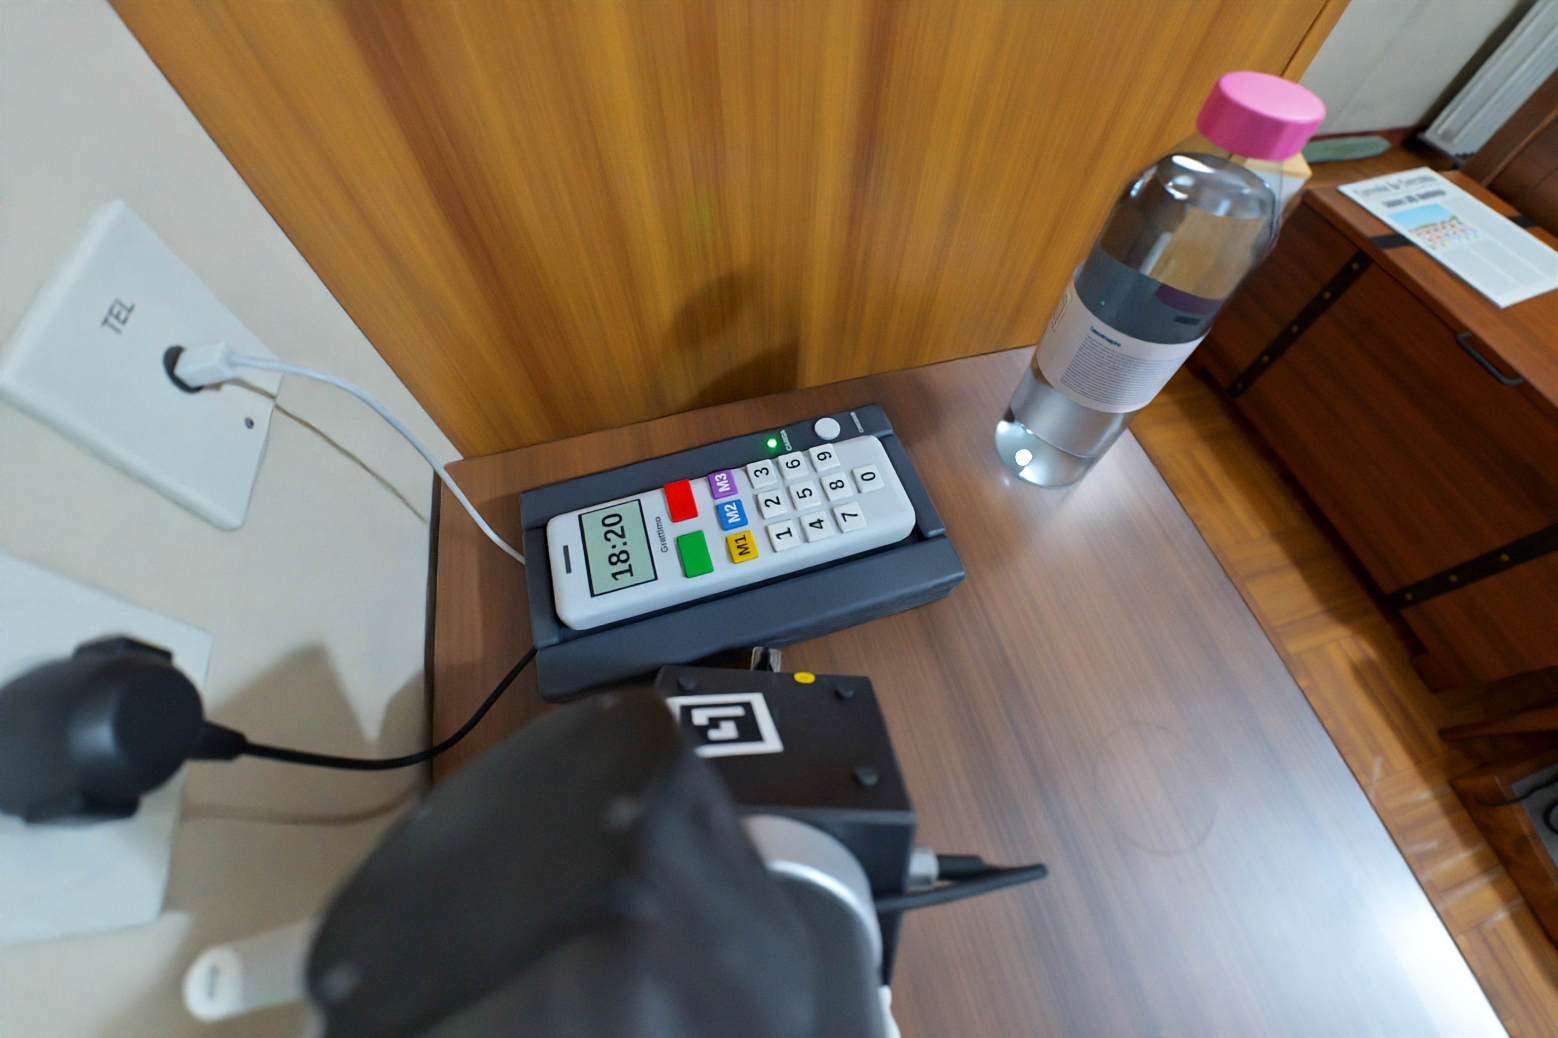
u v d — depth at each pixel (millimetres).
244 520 191
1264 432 1216
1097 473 342
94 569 142
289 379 243
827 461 290
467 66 220
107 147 167
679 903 64
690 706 185
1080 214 360
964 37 253
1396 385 937
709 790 80
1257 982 213
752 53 242
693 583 264
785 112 267
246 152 223
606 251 310
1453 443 870
